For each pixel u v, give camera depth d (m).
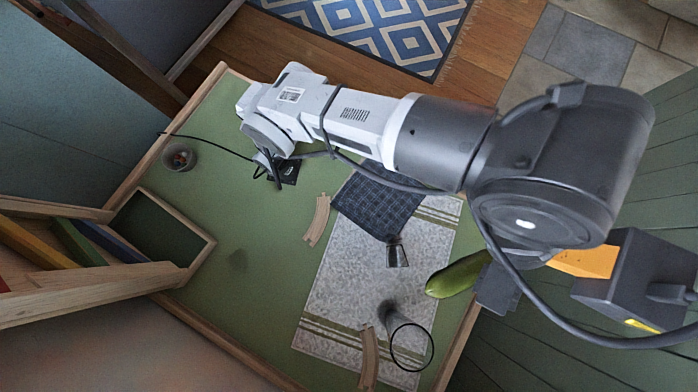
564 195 0.092
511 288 0.205
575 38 1.400
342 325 0.560
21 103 0.486
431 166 0.133
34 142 0.533
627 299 0.152
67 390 0.310
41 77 0.492
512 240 0.152
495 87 1.332
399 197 0.590
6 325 0.270
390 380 0.535
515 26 1.417
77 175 0.641
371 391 0.523
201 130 0.666
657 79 1.345
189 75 1.346
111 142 0.674
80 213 0.489
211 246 0.582
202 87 0.673
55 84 0.516
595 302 0.164
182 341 0.501
